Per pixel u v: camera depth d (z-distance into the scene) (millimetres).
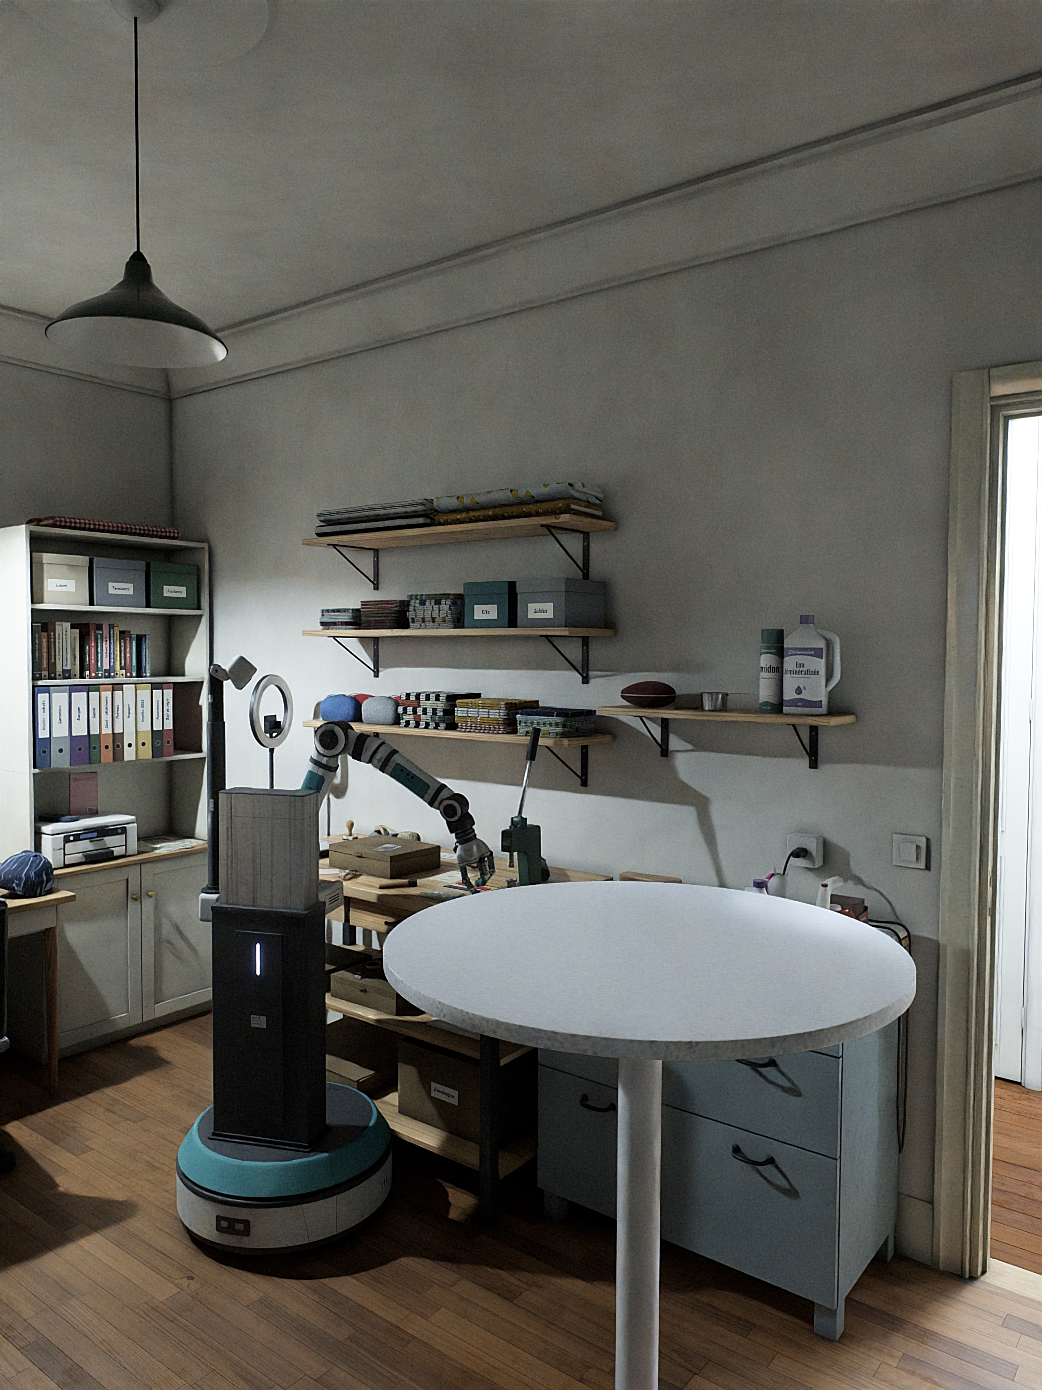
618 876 3234
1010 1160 3203
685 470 3042
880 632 2699
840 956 1667
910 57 2226
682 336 3035
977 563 2535
